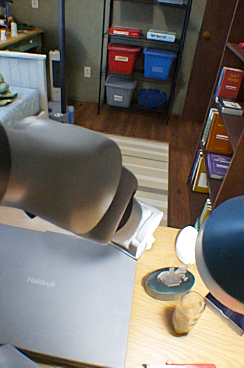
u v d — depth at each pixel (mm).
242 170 1076
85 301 446
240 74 1436
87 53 2827
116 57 2539
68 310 430
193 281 498
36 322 409
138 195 1866
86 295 455
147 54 2453
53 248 528
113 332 409
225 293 236
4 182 108
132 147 2378
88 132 167
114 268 505
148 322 454
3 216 618
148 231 363
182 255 545
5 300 431
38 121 175
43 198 135
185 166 2227
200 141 1762
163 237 616
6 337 385
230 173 1093
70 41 2775
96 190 162
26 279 467
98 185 162
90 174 151
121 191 232
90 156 148
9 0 2210
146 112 2799
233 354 420
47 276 477
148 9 2485
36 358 391
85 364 373
